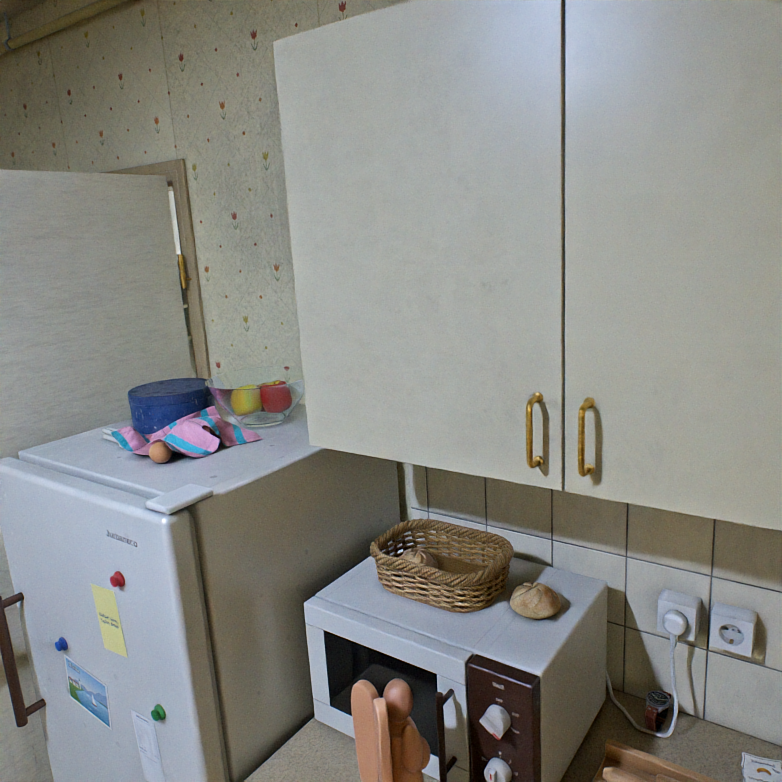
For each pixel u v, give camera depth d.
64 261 1.551
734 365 0.793
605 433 0.905
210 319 1.838
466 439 1.038
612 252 0.847
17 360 1.484
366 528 1.457
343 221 1.083
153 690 1.161
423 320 1.035
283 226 1.606
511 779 1.040
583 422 0.883
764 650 1.162
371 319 1.094
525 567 1.315
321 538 1.334
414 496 1.544
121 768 1.306
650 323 0.839
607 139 0.820
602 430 0.906
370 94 1.001
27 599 1.390
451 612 1.176
